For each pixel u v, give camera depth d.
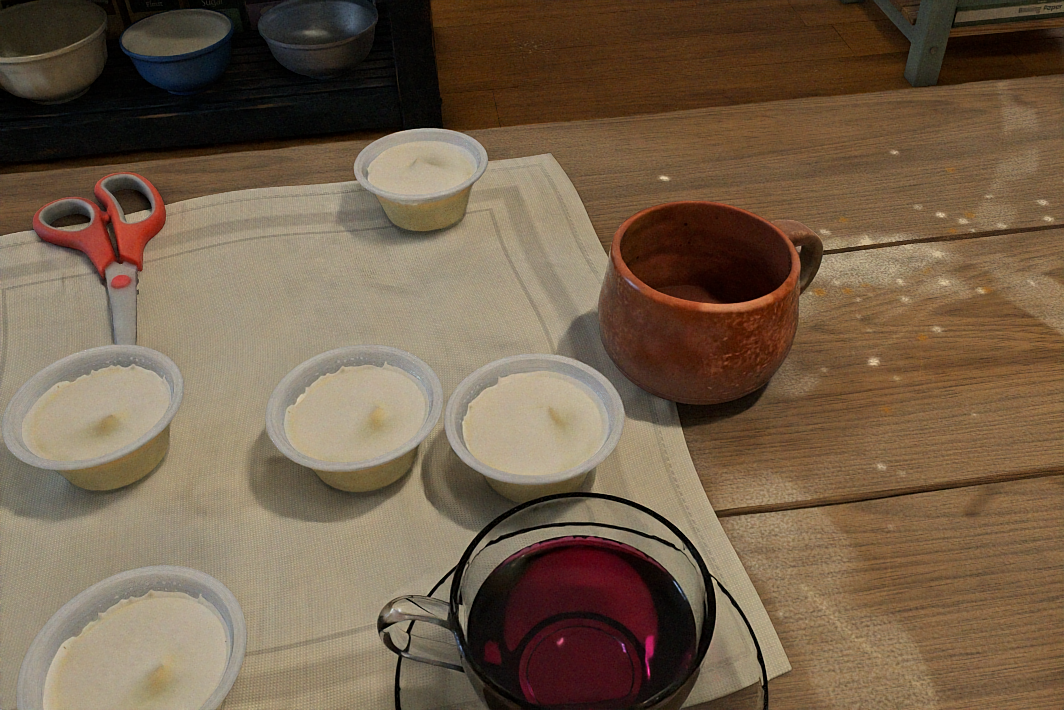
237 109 2.182
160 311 0.577
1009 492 0.464
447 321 0.562
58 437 0.467
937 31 2.271
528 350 0.544
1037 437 0.488
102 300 0.586
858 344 0.540
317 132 2.243
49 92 2.150
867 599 0.425
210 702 0.357
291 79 2.268
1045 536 0.446
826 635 0.413
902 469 0.476
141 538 0.459
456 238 0.620
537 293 0.578
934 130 0.697
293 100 2.197
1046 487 0.466
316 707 0.395
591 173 0.670
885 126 0.702
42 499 0.478
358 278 0.594
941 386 0.516
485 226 0.628
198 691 0.369
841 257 0.596
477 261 0.602
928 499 0.463
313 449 0.458
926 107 0.720
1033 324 0.548
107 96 2.236
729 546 0.445
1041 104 0.718
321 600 0.432
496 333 0.554
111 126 2.170
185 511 0.470
